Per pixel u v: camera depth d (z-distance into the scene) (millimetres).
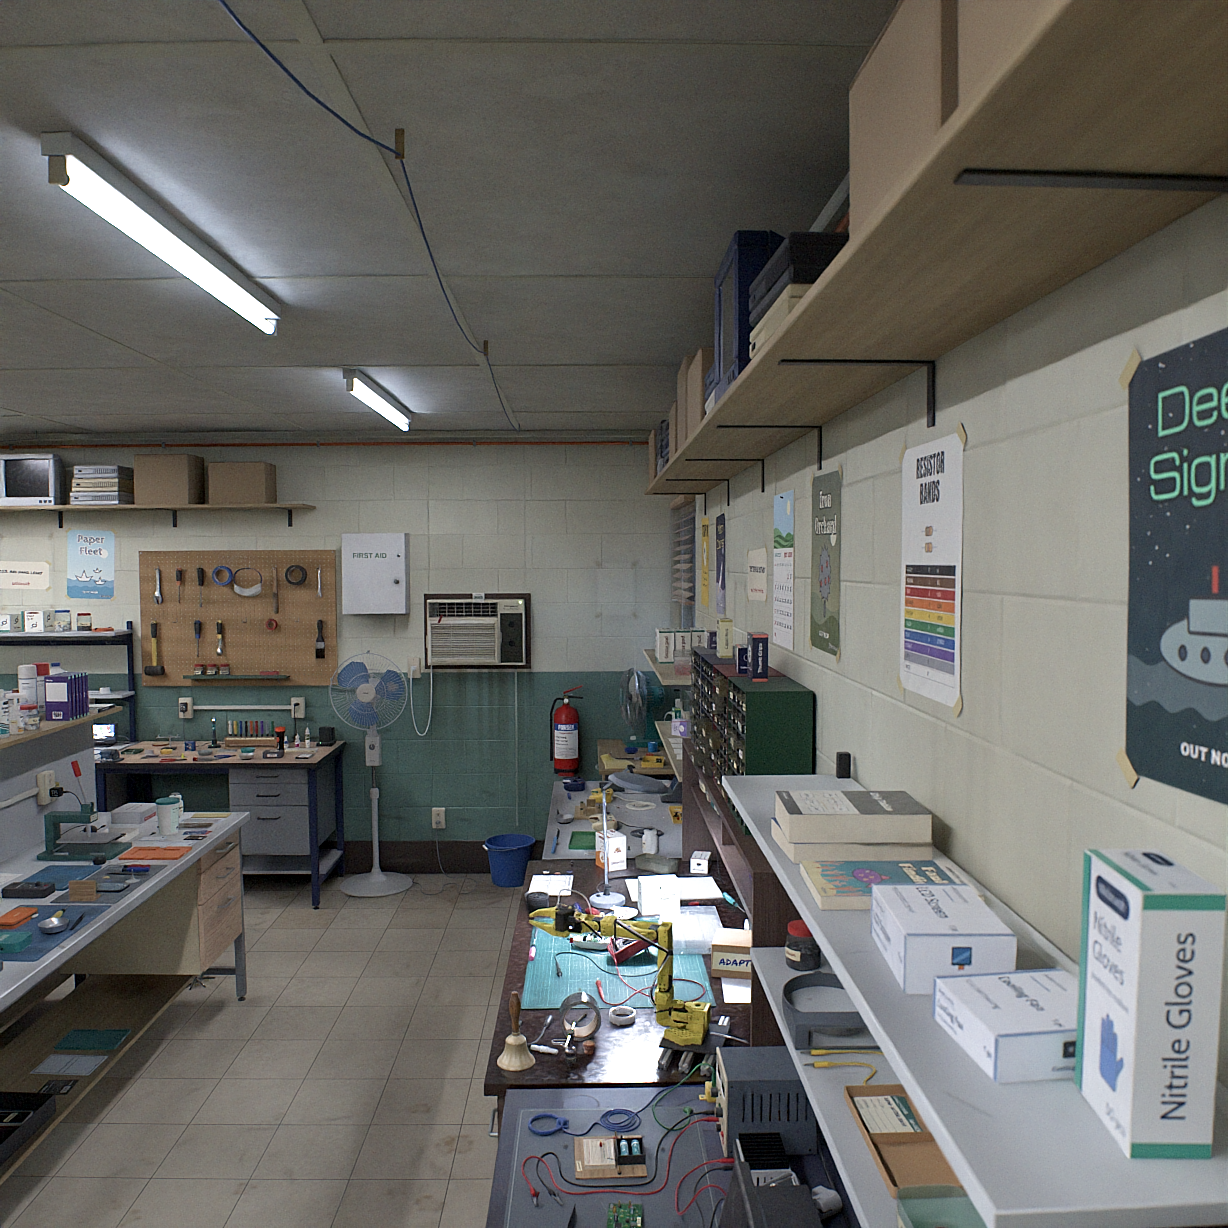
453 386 4341
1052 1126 761
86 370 3850
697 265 2566
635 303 2948
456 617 5770
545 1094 2057
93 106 1620
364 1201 2862
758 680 2537
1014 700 1260
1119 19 553
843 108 1659
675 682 3694
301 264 2531
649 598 5896
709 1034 2264
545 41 1431
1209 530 850
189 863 3554
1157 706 932
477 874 5944
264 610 5821
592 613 5893
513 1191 1727
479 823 5948
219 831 3899
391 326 3219
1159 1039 708
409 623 5874
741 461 3123
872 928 1162
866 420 1928
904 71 886
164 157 1838
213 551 5797
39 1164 3008
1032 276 1075
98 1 1308
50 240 2300
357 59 1486
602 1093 2060
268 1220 2769
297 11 1339
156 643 5819
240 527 5823
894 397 1750
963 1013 887
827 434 2245
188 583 5804
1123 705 997
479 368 3938
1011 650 1269
